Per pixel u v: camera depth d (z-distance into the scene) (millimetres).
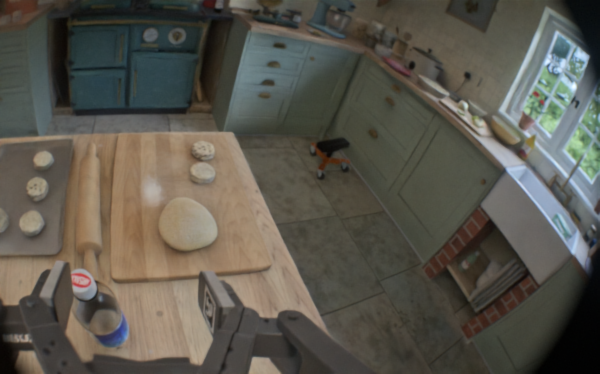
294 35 1823
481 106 1808
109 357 63
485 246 1791
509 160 1300
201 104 2419
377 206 2146
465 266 1527
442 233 1603
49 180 584
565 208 1144
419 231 1772
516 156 1434
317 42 1917
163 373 63
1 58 1094
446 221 1580
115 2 1565
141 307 455
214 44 2353
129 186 639
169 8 1723
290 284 592
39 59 1399
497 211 1239
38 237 464
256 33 1764
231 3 2072
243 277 576
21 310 61
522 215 1094
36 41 1275
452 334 1361
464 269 1536
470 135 1384
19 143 609
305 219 1846
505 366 1006
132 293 470
